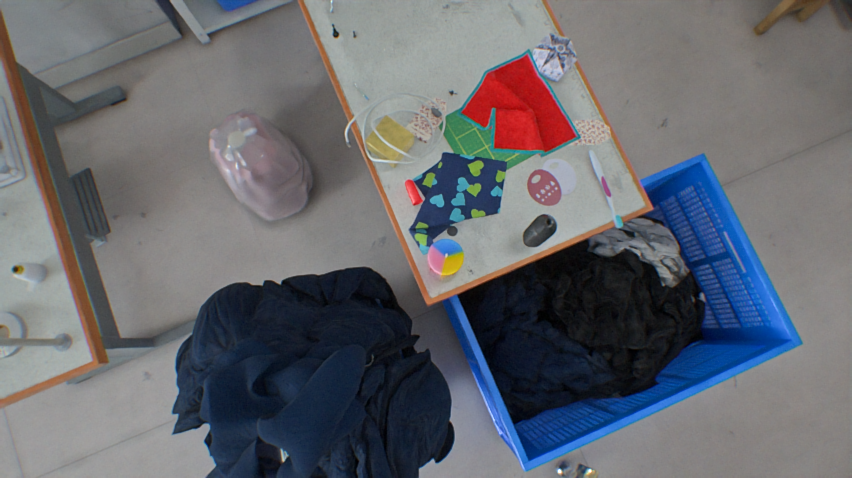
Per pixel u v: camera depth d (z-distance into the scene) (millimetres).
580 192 1229
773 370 1903
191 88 2085
